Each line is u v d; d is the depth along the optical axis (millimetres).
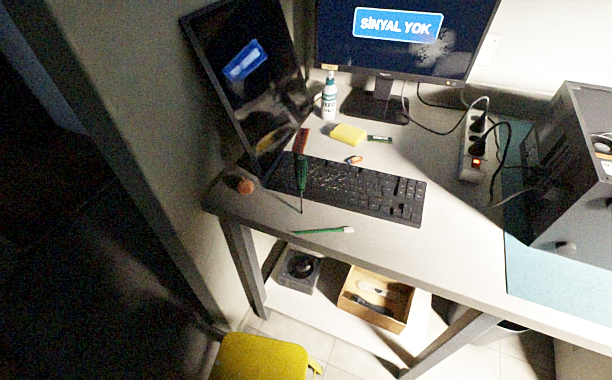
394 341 1059
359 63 853
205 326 1298
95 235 1652
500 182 698
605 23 693
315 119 900
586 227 492
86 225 1703
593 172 452
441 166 742
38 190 1909
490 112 911
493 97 882
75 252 1576
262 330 1283
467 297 509
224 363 787
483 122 757
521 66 820
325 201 654
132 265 1516
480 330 642
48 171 2038
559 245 529
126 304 1373
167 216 625
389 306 1146
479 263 551
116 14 405
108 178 1980
